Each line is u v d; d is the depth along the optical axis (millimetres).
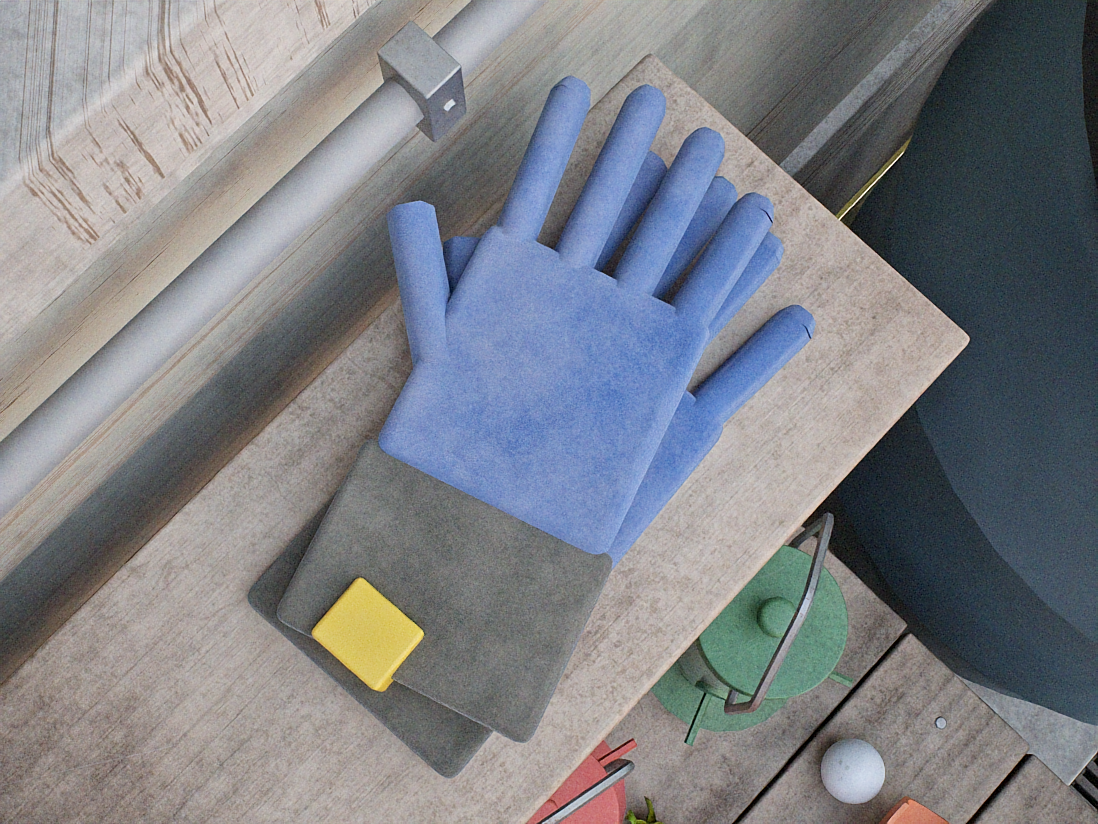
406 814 538
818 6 1002
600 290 550
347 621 520
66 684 548
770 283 586
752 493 566
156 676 549
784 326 566
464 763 532
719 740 1014
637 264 553
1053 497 855
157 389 575
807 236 591
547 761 543
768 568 796
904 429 1024
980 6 1522
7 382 469
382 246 672
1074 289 757
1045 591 928
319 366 712
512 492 532
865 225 1202
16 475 438
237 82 316
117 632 552
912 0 1272
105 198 308
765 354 563
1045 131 775
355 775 541
